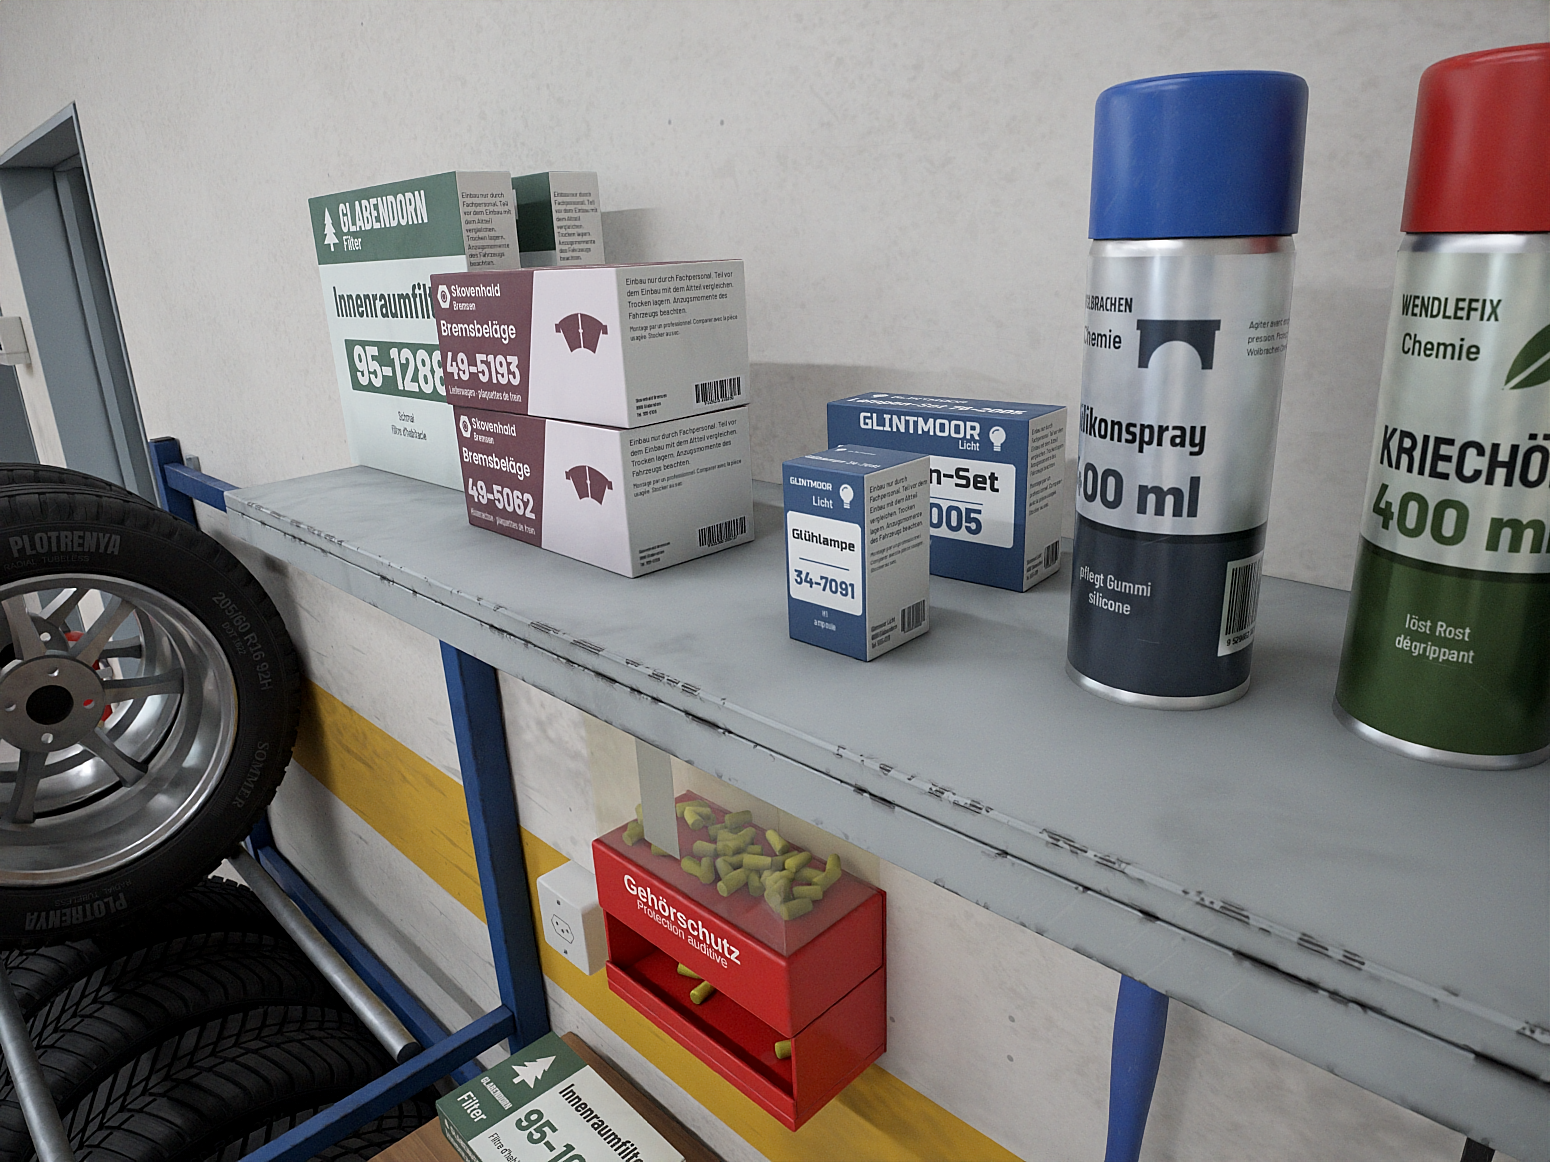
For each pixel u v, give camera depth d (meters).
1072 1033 0.624
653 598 0.469
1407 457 0.283
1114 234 0.305
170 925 1.683
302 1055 1.385
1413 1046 0.212
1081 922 0.270
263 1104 1.314
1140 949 0.258
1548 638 0.275
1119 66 0.452
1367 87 0.385
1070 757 0.310
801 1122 0.696
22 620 1.350
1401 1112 0.481
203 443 1.648
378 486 0.731
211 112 1.259
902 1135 0.776
